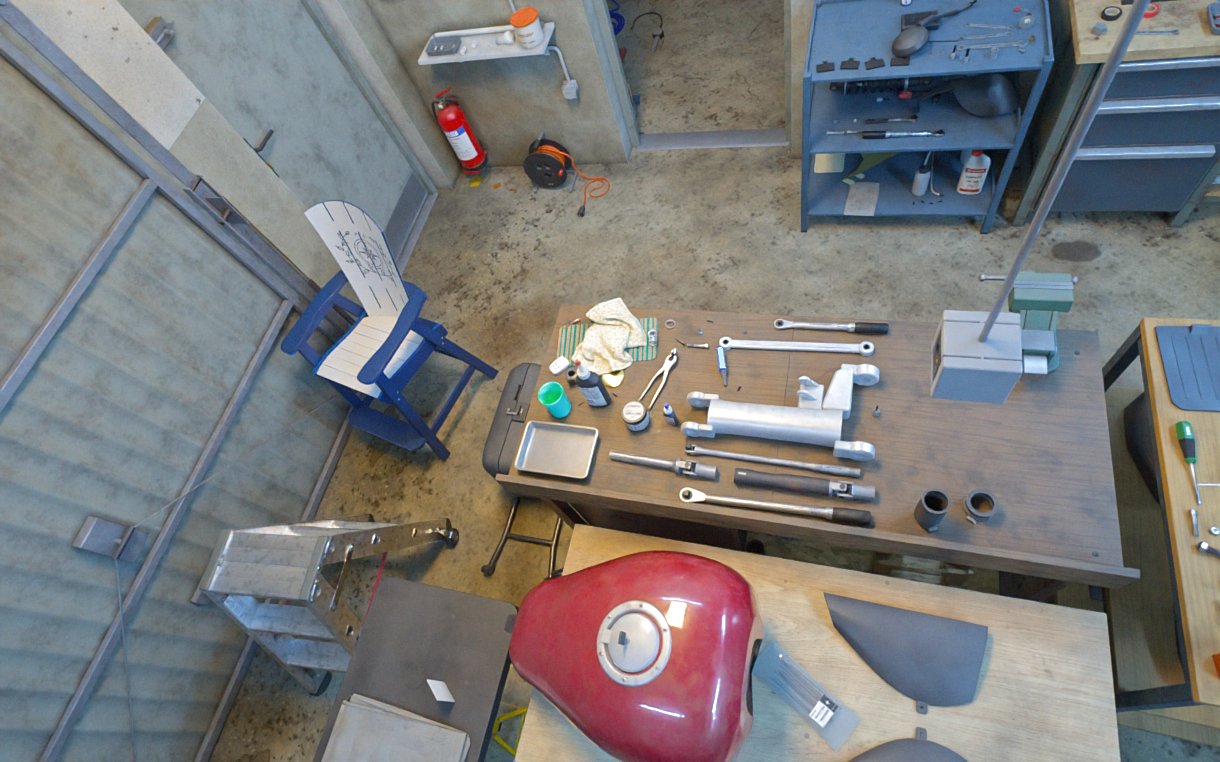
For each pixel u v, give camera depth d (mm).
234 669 2709
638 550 1784
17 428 1905
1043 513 1477
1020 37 2225
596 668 1347
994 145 2453
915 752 1398
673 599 1346
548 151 3478
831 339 1819
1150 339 1619
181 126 2282
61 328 1990
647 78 3937
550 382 1870
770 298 2973
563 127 3502
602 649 1342
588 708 1343
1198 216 2642
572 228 3499
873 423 1675
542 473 1839
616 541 1812
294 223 2793
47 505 1997
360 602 2769
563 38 3017
